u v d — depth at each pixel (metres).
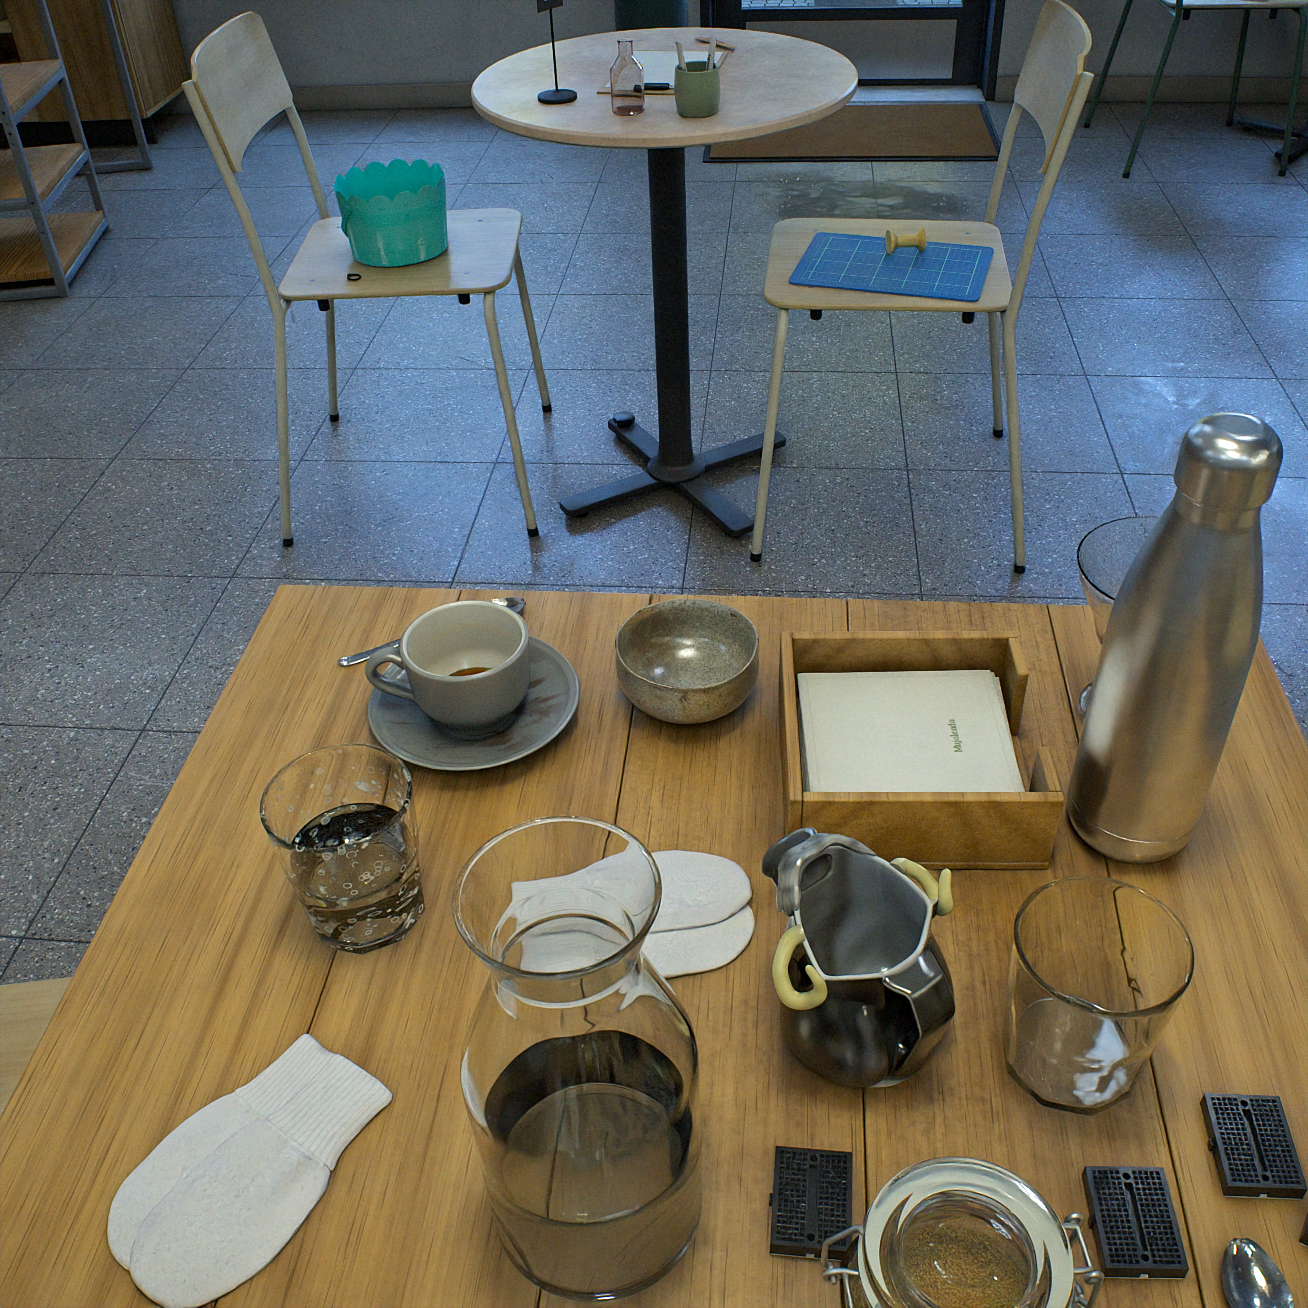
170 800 0.783
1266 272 3.089
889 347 2.844
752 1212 0.567
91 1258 0.561
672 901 0.694
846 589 2.156
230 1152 0.589
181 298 3.228
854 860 0.609
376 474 2.511
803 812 0.691
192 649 2.104
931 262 2.074
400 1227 0.568
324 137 4.213
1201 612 0.596
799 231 2.207
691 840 0.741
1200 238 3.265
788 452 2.510
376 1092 0.614
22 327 3.140
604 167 3.855
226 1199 0.572
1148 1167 0.564
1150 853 0.693
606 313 3.041
